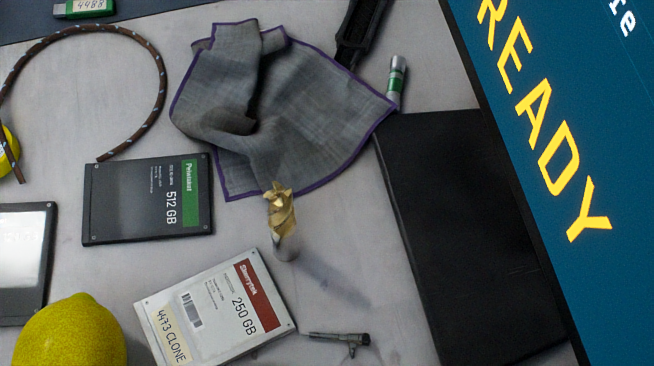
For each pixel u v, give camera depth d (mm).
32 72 660
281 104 639
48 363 476
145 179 605
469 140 612
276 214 508
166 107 643
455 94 647
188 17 685
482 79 500
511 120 467
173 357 540
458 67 659
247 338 546
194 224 588
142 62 664
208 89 635
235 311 555
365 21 670
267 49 647
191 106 632
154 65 662
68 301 512
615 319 385
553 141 416
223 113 604
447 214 584
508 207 586
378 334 556
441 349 539
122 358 507
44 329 489
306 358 549
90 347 488
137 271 579
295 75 645
